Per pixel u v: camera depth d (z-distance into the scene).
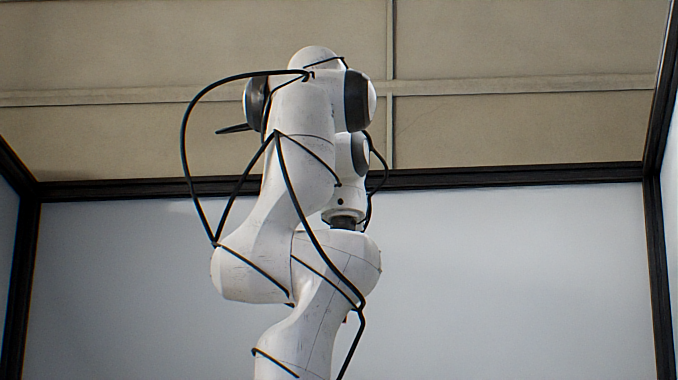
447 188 3.449
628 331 3.290
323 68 2.433
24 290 3.330
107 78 4.132
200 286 3.365
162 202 3.458
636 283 3.338
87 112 4.087
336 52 4.162
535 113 4.073
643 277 3.344
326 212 2.791
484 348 3.282
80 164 4.018
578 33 4.182
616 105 4.082
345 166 2.734
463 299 3.333
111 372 3.283
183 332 3.318
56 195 3.430
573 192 3.439
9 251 3.346
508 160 4.012
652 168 3.395
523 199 3.435
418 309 3.326
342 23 4.203
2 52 4.171
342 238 2.149
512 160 4.012
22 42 4.185
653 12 4.210
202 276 3.375
